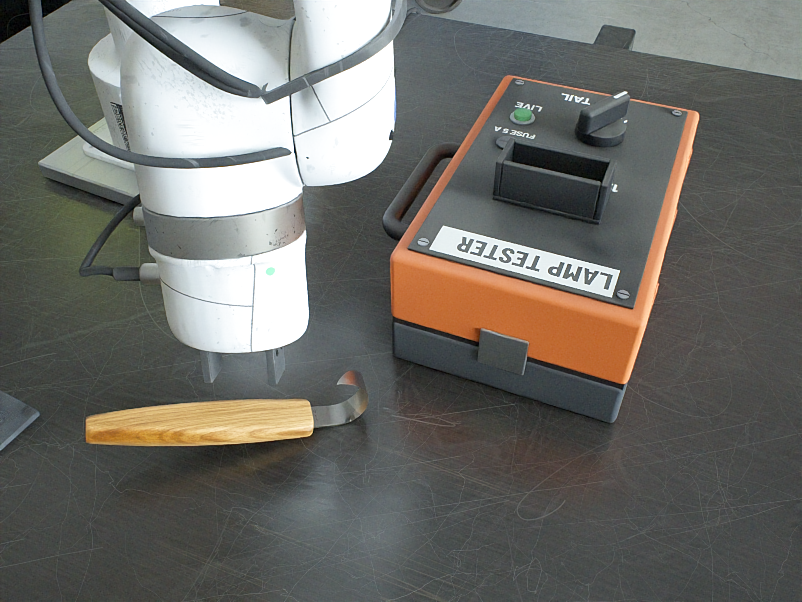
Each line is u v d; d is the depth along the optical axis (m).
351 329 0.498
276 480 0.418
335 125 0.326
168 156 0.333
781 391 0.461
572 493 0.412
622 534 0.395
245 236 0.350
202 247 0.348
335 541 0.392
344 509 0.405
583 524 0.399
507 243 0.424
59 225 0.574
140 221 0.383
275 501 0.409
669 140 0.497
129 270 0.397
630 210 0.445
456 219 0.440
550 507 0.406
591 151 0.488
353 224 0.574
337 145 0.334
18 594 0.373
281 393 0.460
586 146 0.493
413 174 0.525
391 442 0.435
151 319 0.505
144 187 0.350
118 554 0.387
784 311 0.509
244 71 0.321
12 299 0.518
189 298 0.376
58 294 0.522
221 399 0.457
